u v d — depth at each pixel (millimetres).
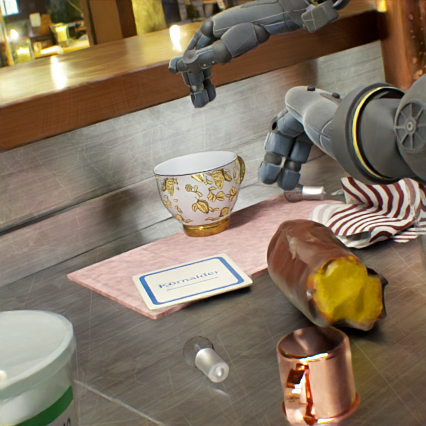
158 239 896
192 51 779
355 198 826
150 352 625
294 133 636
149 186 943
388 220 773
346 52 1160
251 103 1050
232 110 1030
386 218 779
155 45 1120
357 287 584
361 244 763
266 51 975
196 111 992
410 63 1054
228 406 526
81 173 896
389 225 762
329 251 605
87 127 895
